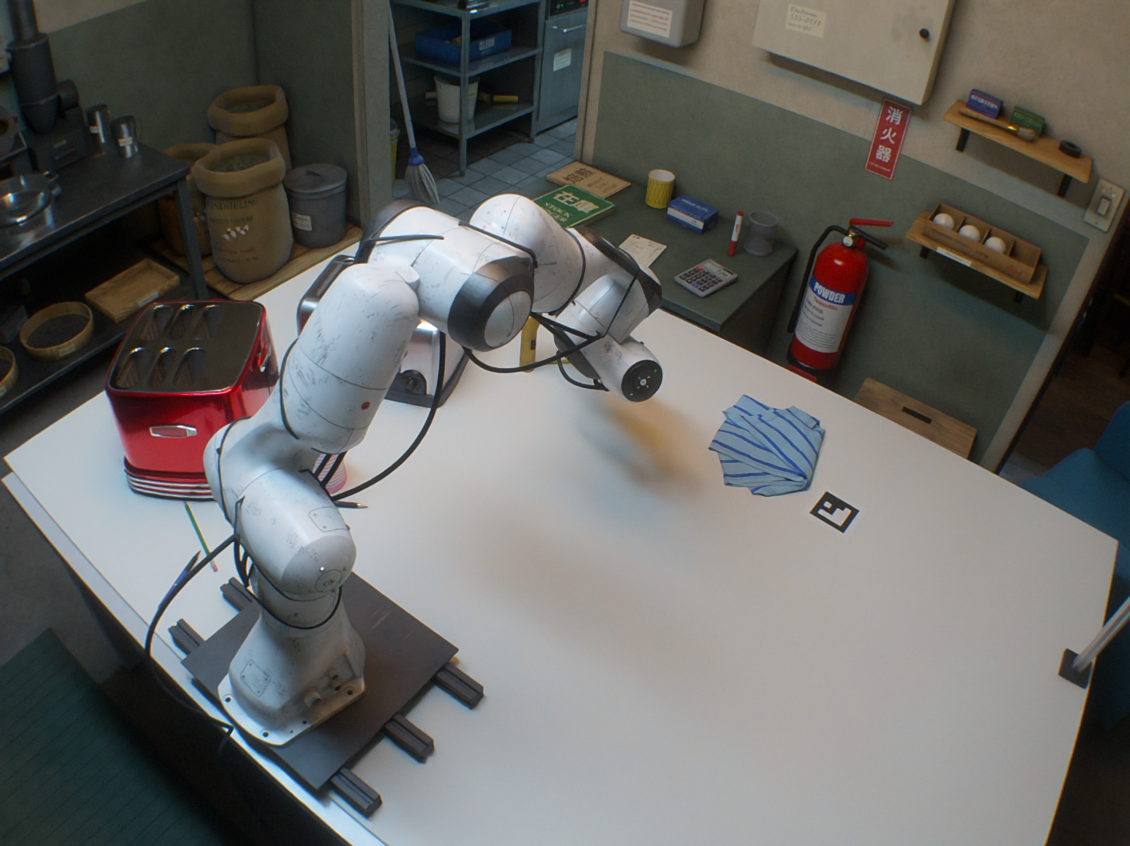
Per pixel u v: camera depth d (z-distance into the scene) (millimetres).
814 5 1783
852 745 1125
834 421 1662
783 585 1343
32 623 1953
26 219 2119
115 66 2731
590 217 2257
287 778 1030
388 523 1379
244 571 962
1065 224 1764
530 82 4184
